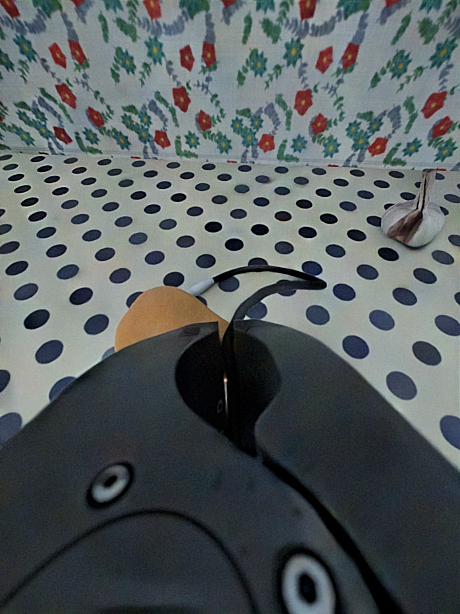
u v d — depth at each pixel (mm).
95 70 268
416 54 233
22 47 258
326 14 217
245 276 220
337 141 306
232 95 275
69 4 228
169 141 326
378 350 178
